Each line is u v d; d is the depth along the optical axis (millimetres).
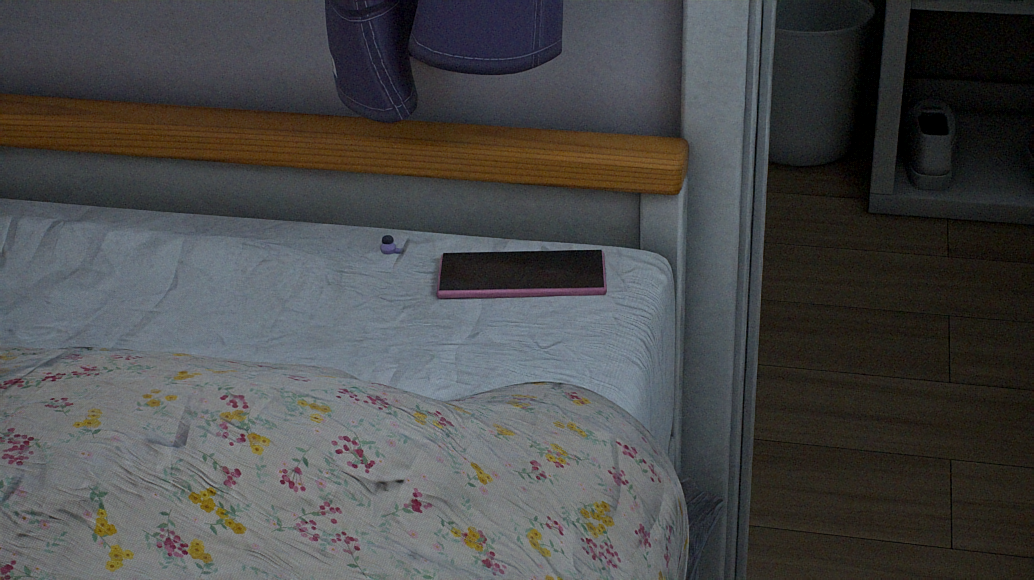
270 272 1426
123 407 992
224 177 1575
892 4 2567
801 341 2409
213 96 1583
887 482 2102
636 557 1126
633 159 1439
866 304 2497
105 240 1464
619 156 1443
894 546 1989
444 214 1540
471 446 1075
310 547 946
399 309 1384
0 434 964
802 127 2883
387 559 965
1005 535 2001
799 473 2125
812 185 2860
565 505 1096
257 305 1396
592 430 1177
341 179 1546
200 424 989
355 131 1508
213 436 983
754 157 1525
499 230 1535
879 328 2434
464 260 1438
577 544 1078
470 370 1268
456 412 1106
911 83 3034
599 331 1341
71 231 1473
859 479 2110
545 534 1060
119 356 1080
